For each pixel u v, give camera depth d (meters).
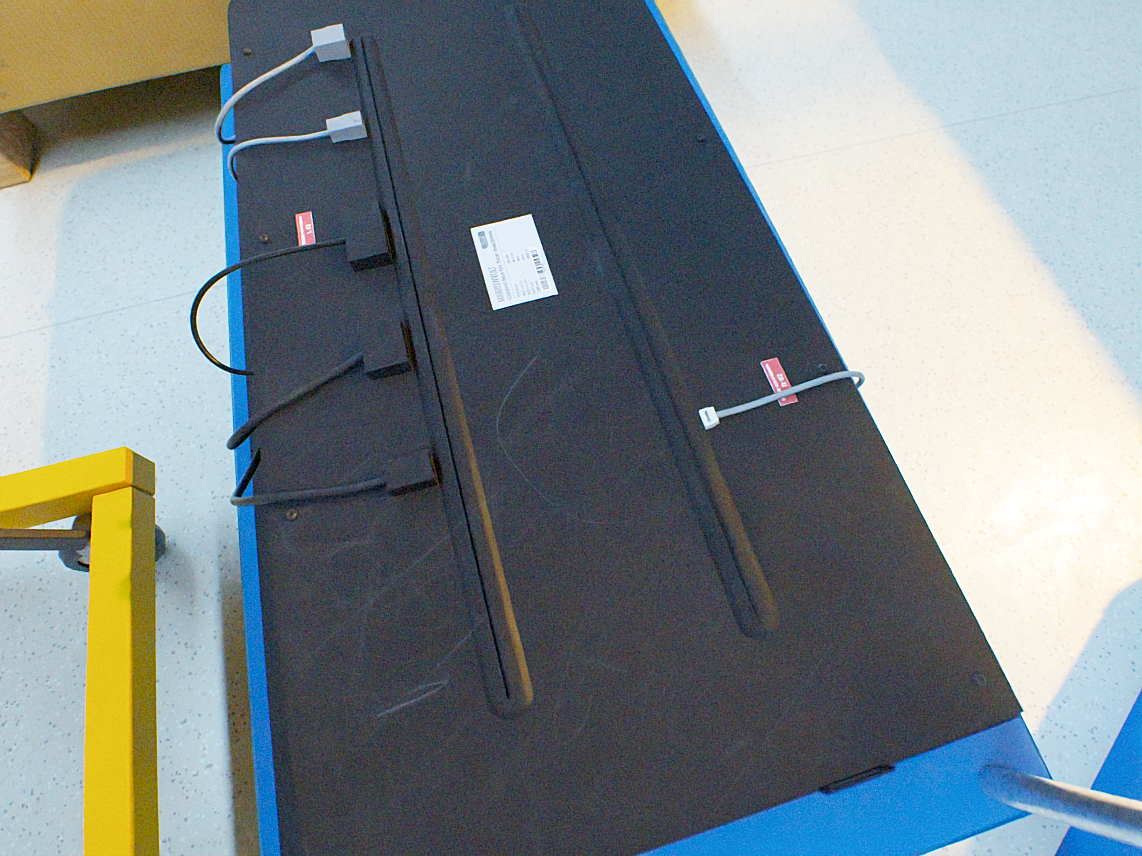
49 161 1.012
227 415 0.815
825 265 0.901
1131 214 0.935
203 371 0.843
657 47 0.656
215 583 0.725
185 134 1.031
